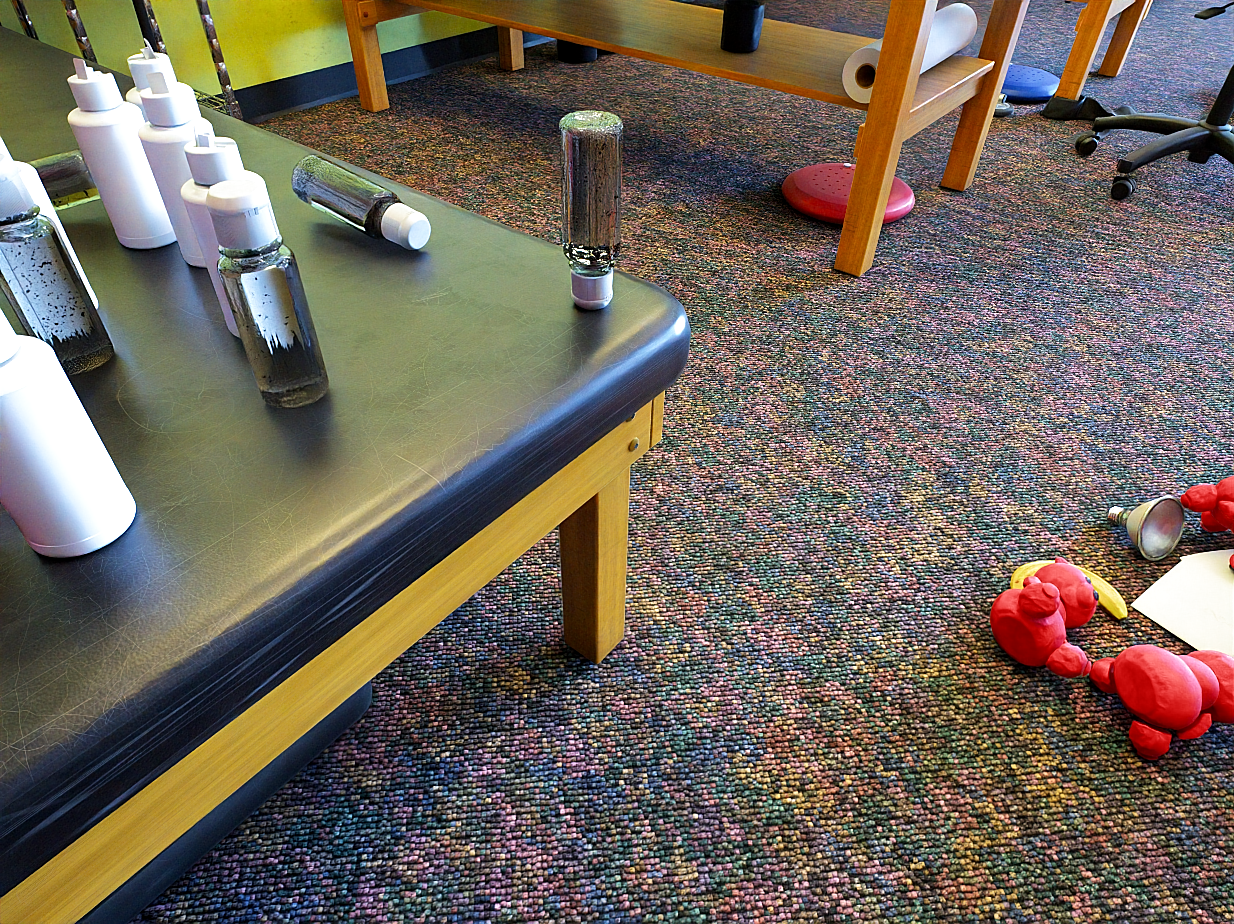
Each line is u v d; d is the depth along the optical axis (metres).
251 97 2.401
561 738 0.907
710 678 0.971
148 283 0.694
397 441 0.538
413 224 0.723
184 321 0.648
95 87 0.657
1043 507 1.209
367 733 0.908
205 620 0.425
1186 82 2.943
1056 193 2.130
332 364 0.605
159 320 0.648
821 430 1.342
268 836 0.819
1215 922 0.772
